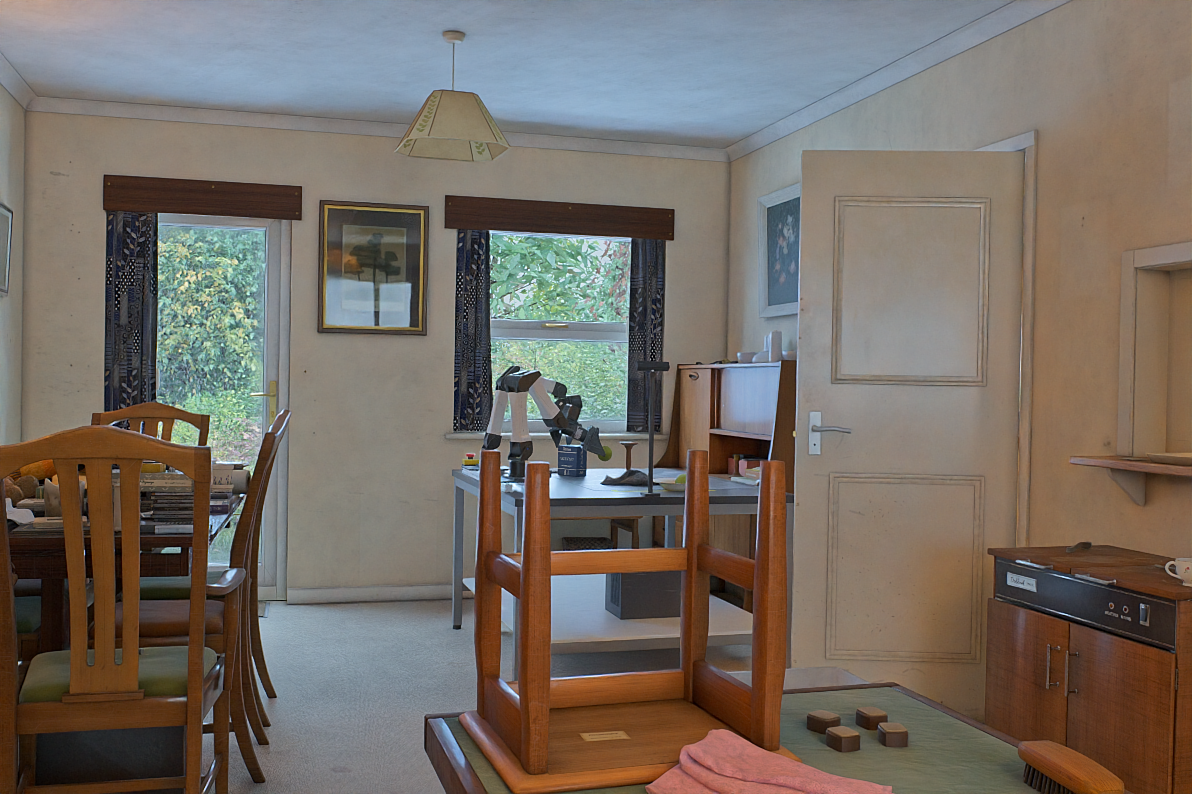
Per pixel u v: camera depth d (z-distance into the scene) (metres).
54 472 3.954
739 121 5.791
